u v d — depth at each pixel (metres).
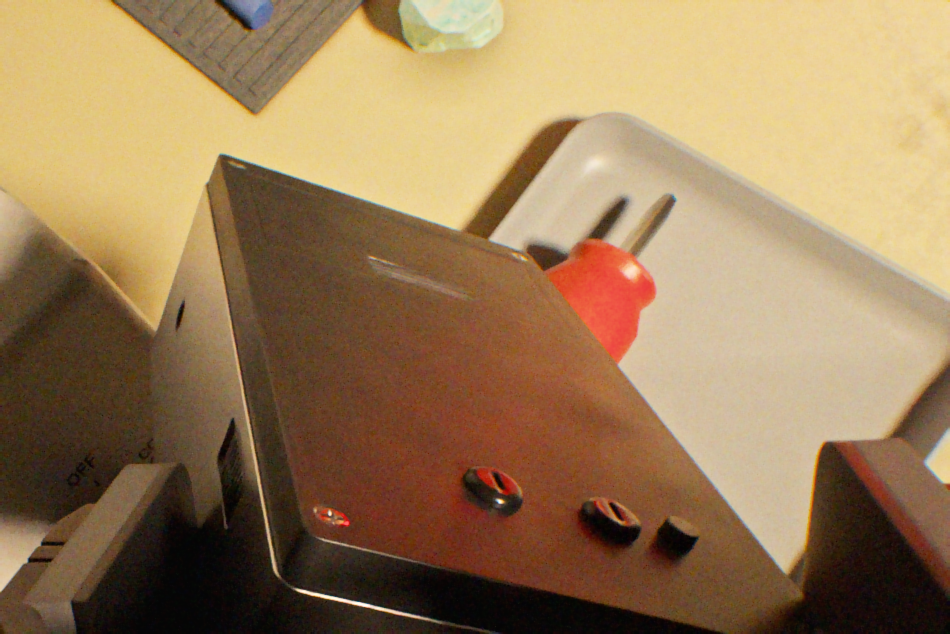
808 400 0.346
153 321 0.391
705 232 0.361
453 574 0.102
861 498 0.102
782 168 0.364
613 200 0.368
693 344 0.355
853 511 0.104
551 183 0.365
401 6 0.371
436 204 0.382
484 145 0.383
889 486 0.100
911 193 0.355
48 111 0.414
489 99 0.386
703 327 0.356
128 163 0.405
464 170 0.382
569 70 0.383
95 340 0.281
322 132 0.394
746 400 0.349
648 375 0.356
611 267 0.330
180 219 0.397
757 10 0.375
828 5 0.372
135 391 0.293
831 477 0.111
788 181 0.363
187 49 0.406
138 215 0.400
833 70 0.367
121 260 0.398
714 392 0.351
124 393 0.292
